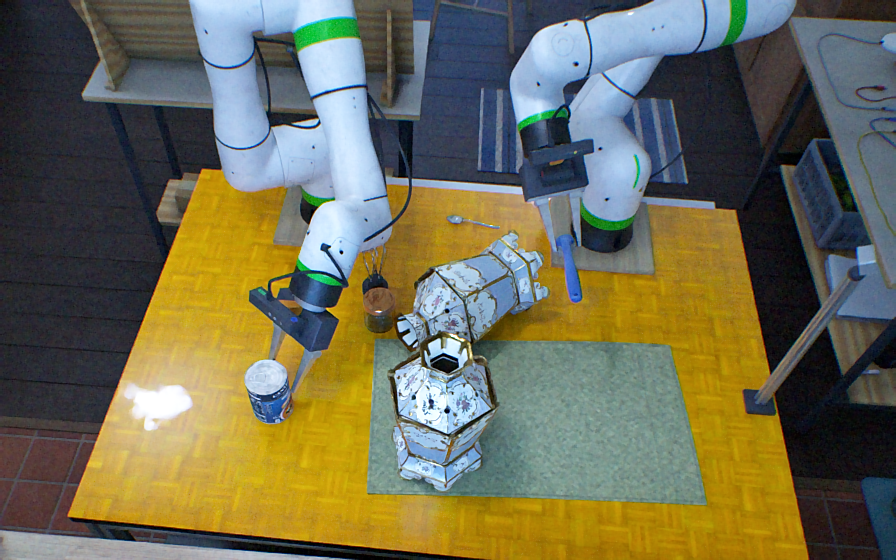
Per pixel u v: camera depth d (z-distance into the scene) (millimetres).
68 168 3105
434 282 1532
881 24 2379
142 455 1497
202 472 1477
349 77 1344
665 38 1369
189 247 1822
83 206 2978
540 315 1712
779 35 2890
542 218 1532
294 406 1566
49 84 3429
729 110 3371
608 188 1660
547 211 1525
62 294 2717
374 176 1407
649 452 1508
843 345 2345
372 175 1404
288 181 1687
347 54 1331
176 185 2731
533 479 1471
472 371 1285
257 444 1514
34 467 2318
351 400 1576
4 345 2584
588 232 1784
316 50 1323
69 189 3033
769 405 1565
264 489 1457
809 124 2841
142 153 3162
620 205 1689
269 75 2192
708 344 1670
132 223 2926
